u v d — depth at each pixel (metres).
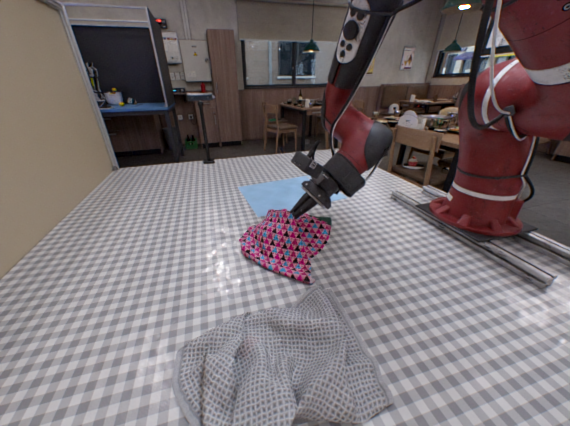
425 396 0.321
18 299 0.480
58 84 0.848
